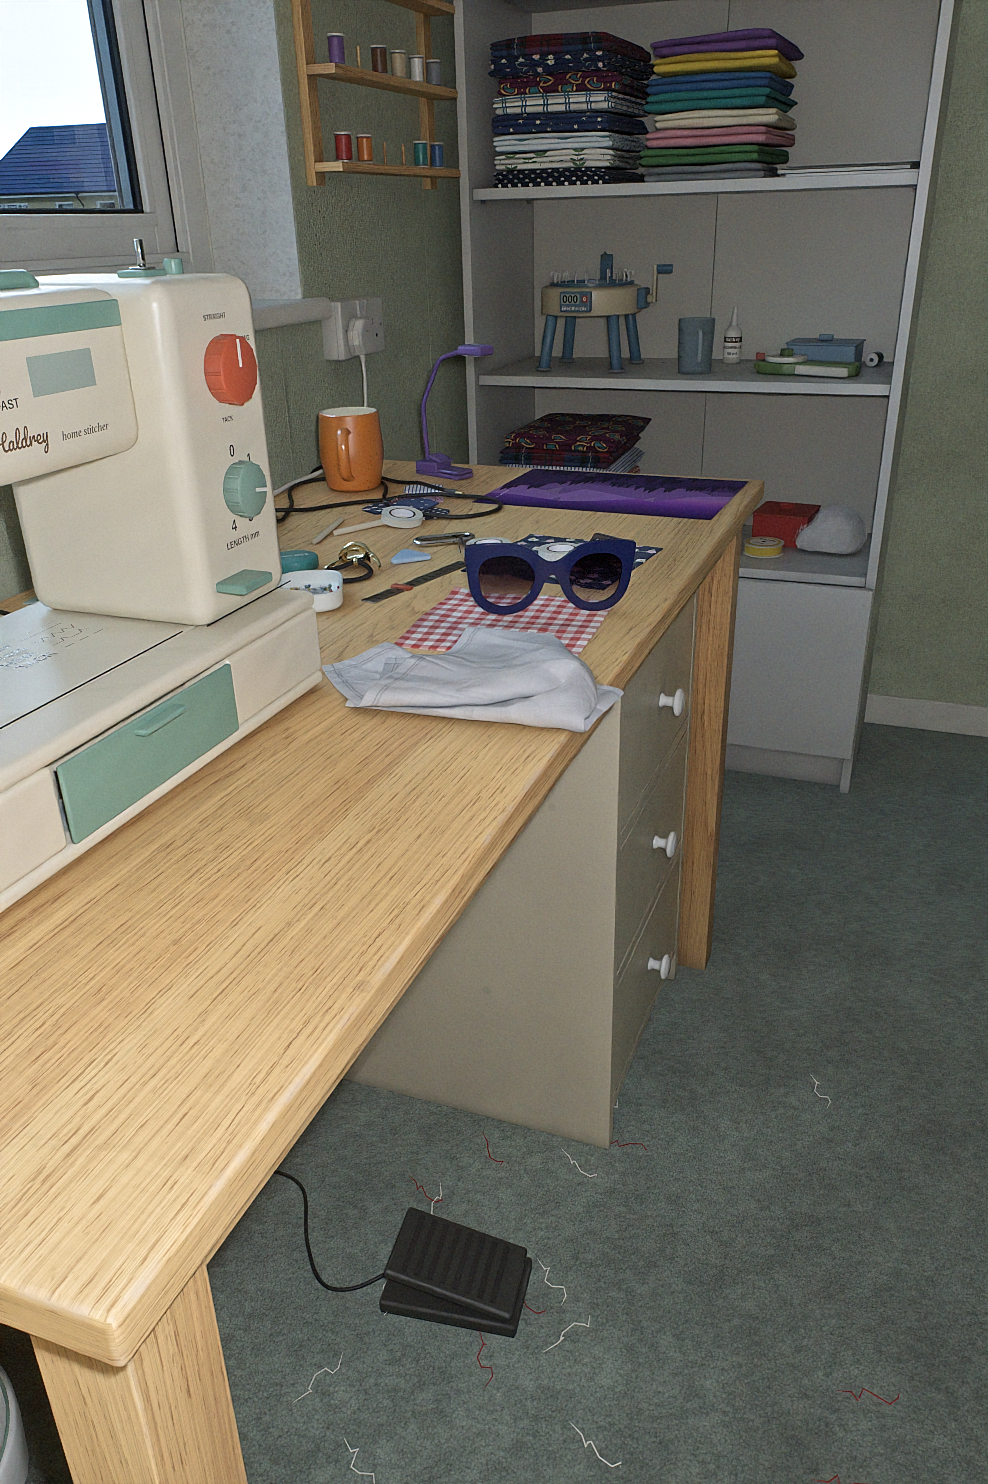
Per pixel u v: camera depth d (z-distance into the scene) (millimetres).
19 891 566
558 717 742
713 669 1500
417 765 708
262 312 1529
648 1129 1418
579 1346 1150
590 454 2183
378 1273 1235
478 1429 1075
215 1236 404
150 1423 420
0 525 1187
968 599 2347
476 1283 1171
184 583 709
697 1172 1353
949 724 2456
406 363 2014
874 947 1756
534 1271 1232
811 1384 1108
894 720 2497
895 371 1874
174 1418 436
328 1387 1117
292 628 777
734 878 1947
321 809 658
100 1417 426
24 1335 1178
